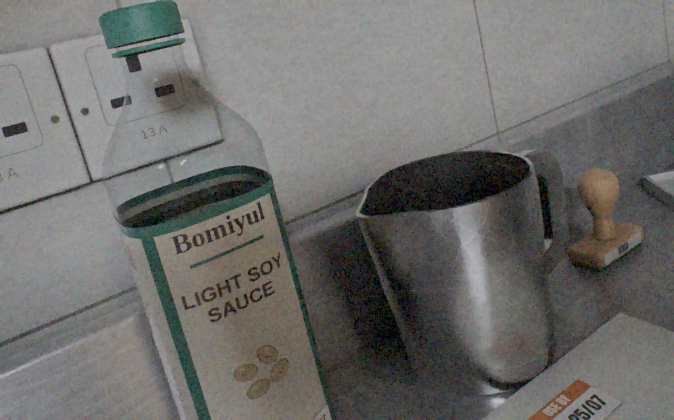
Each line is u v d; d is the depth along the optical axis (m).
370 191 0.377
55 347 0.308
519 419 0.310
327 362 0.397
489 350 0.328
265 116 0.406
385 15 0.456
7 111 0.314
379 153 0.460
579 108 0.554
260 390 0.269
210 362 0.258
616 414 0.298
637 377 0.320
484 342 0.327
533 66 0.552
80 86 0.333
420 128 0.481
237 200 0.258
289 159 0.418
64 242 0.341
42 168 0.325
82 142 0.336
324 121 0.432
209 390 0.259
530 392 0.328
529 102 0.551
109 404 0.321
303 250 0.382
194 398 0.262
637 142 0.582
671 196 0.513
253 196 0.264
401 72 0.468
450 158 0.411
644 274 0.425
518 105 0.543
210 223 0.252
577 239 0.502
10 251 0.326
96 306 0.352
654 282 0.412
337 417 0.348
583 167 0.537
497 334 0.326
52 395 0.306
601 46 0.606
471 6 0.505
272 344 0.271
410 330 0.343
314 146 0.428
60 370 0.307
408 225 0.318
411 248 0.322
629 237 0.454
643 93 0.583
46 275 0.337
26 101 0.319
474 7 0.507
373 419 0.340
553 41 0.565
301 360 0.282
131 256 0.260
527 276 0.328
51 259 0.338
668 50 0.675
